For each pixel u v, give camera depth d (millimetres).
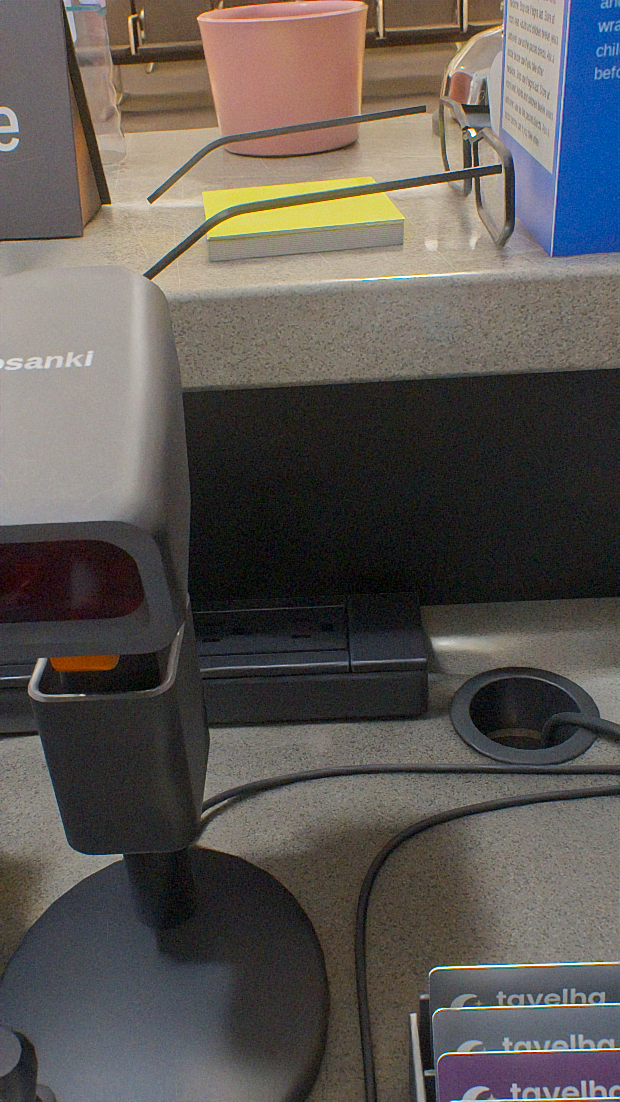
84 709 285
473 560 534
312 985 346
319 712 471
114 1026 331
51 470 209
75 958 356
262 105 539
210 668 459
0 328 249
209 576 541
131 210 474
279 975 348
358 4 559
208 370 383
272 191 448
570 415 490
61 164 430
